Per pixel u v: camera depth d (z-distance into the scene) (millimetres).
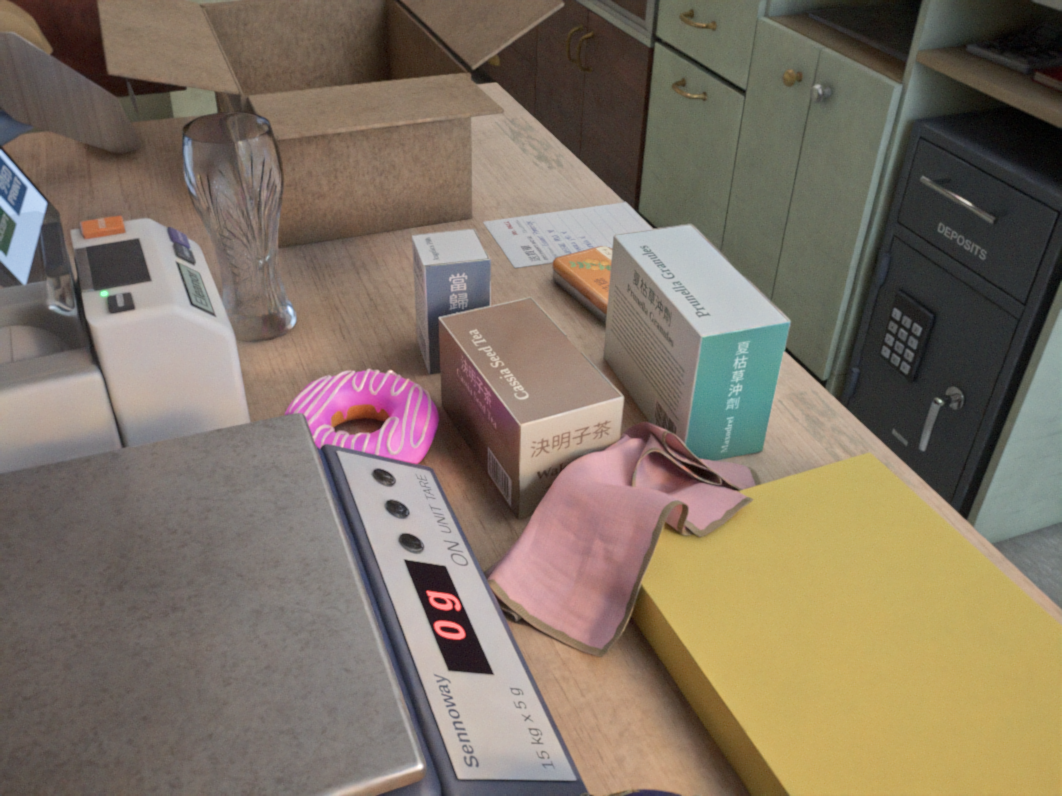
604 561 551
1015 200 1534
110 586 436
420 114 775
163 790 357
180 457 508
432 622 470
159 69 794
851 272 1912
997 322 1620
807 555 550
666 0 2340
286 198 869
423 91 822
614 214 964
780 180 2058
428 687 431
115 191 983
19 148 1064
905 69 1690
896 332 1839
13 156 1047
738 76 2125
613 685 515
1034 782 439
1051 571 1764
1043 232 1497
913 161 1727
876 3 2096
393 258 884
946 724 462
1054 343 1532
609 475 597
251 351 759
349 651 410
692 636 501
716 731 485
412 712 416
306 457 510
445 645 461
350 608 429
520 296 835
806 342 2088
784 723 461
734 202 2240
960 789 435
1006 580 537
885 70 1753
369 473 556
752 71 2073
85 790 357
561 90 3019
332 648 411
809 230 2000
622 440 611
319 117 767
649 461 615
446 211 935
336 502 518
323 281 848
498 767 412
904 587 532
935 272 1730
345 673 401
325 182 874
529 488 602
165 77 781
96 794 356
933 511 581
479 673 456
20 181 845
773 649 496
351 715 385
